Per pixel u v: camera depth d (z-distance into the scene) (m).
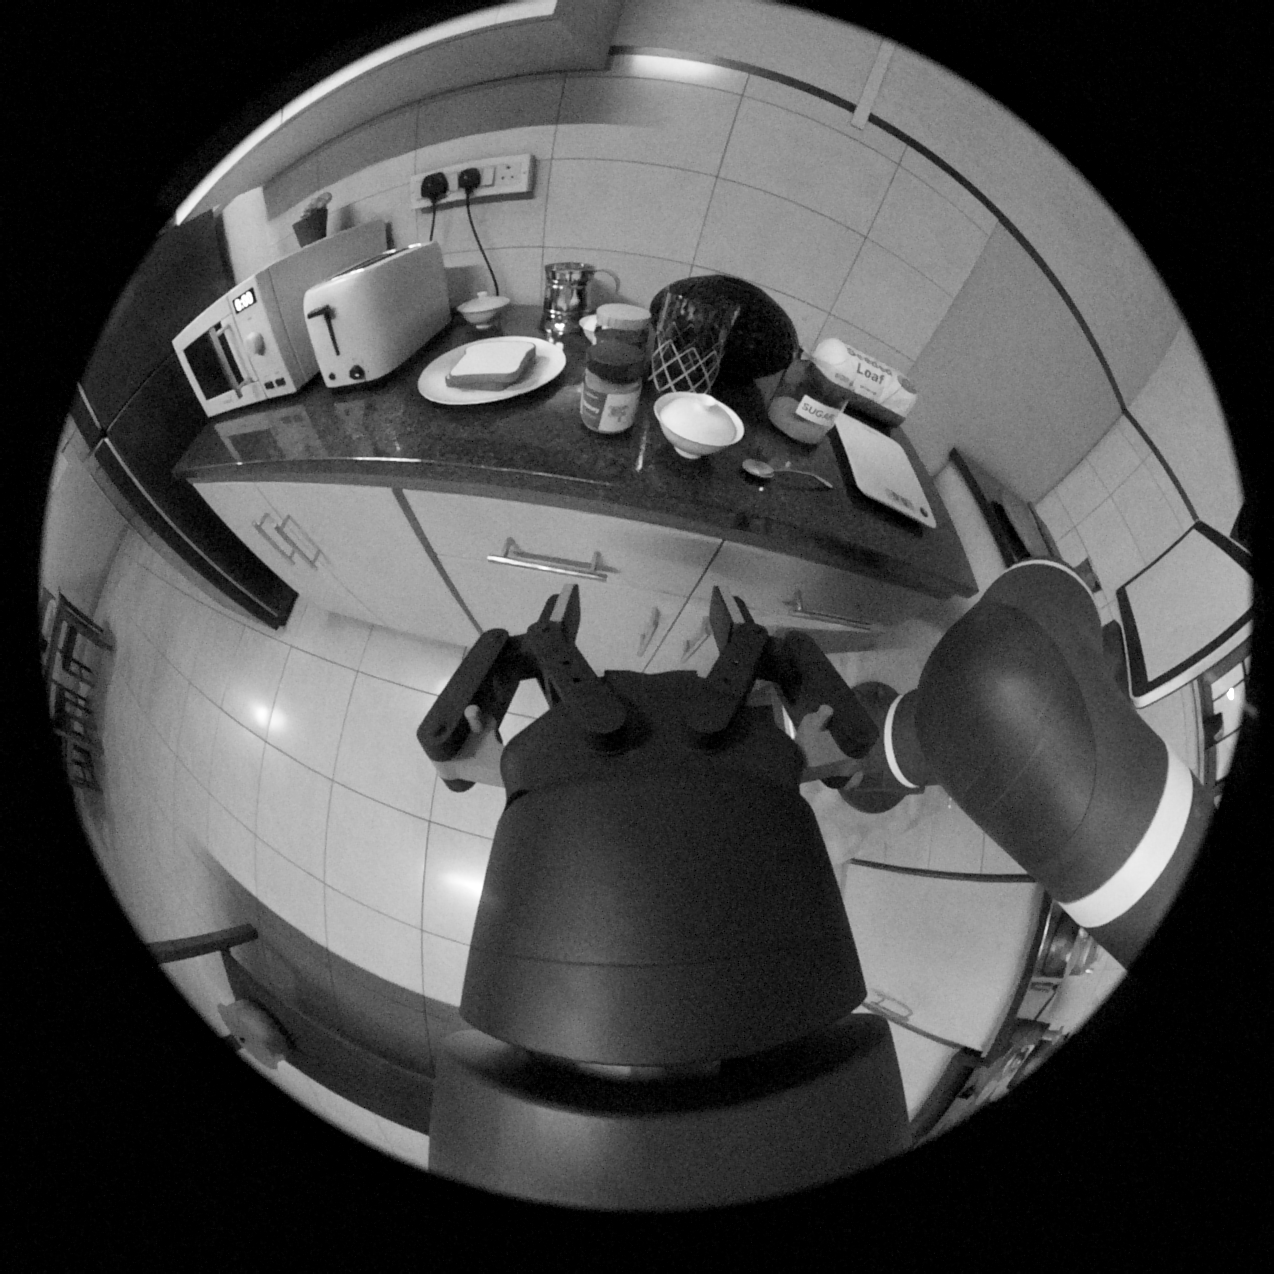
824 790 0.395
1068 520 0.565
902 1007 0.302
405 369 0.393
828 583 0.483
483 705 0.103
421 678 0.984
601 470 0.339
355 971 0.416
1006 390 0.464
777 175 0.262
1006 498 0.566
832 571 0.455
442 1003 0.466
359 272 0.209
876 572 0.437
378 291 0.252
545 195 0.330
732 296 0.356
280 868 0.507
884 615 0.548
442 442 0.326
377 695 0.921
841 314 0.490
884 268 0.365
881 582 0.460
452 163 0.217
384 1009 0.362
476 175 0.243
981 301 0.317
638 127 0.203
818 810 0.381
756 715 0.095
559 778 0.075
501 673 0.126
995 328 0.350
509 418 0.358
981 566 0.622
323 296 0.206
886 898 0.616
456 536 0.471
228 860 0.385
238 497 0.366
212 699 0.657
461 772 0.084
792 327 0.398
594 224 0.395
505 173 0.259
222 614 0.821
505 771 0.077
